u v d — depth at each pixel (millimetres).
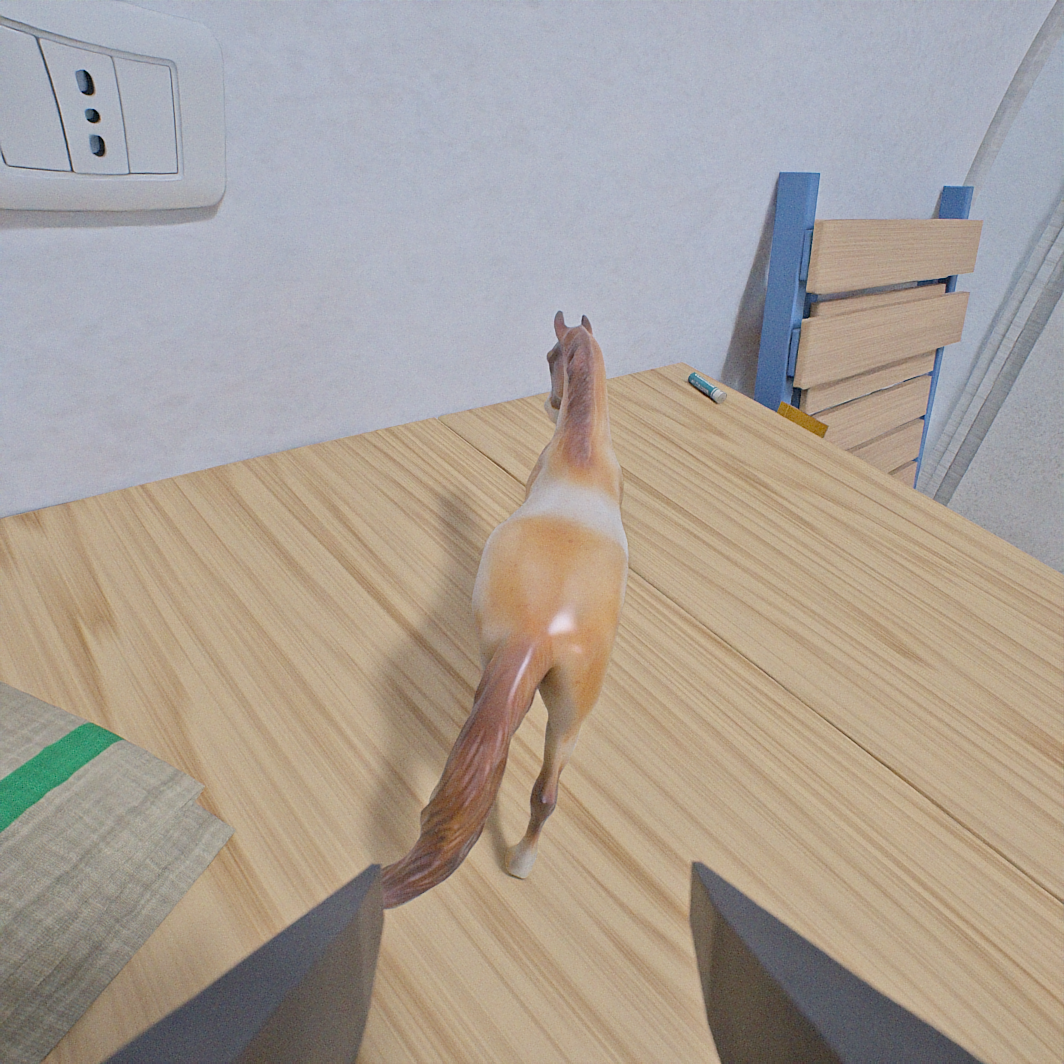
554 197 531
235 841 272
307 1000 83
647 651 397
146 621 347
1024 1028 273
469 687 354
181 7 326
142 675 323
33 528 381
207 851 264
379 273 468
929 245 854
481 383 580
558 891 281
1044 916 311
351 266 452
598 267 601
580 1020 245
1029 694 430
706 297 727
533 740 336
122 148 330
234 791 288
